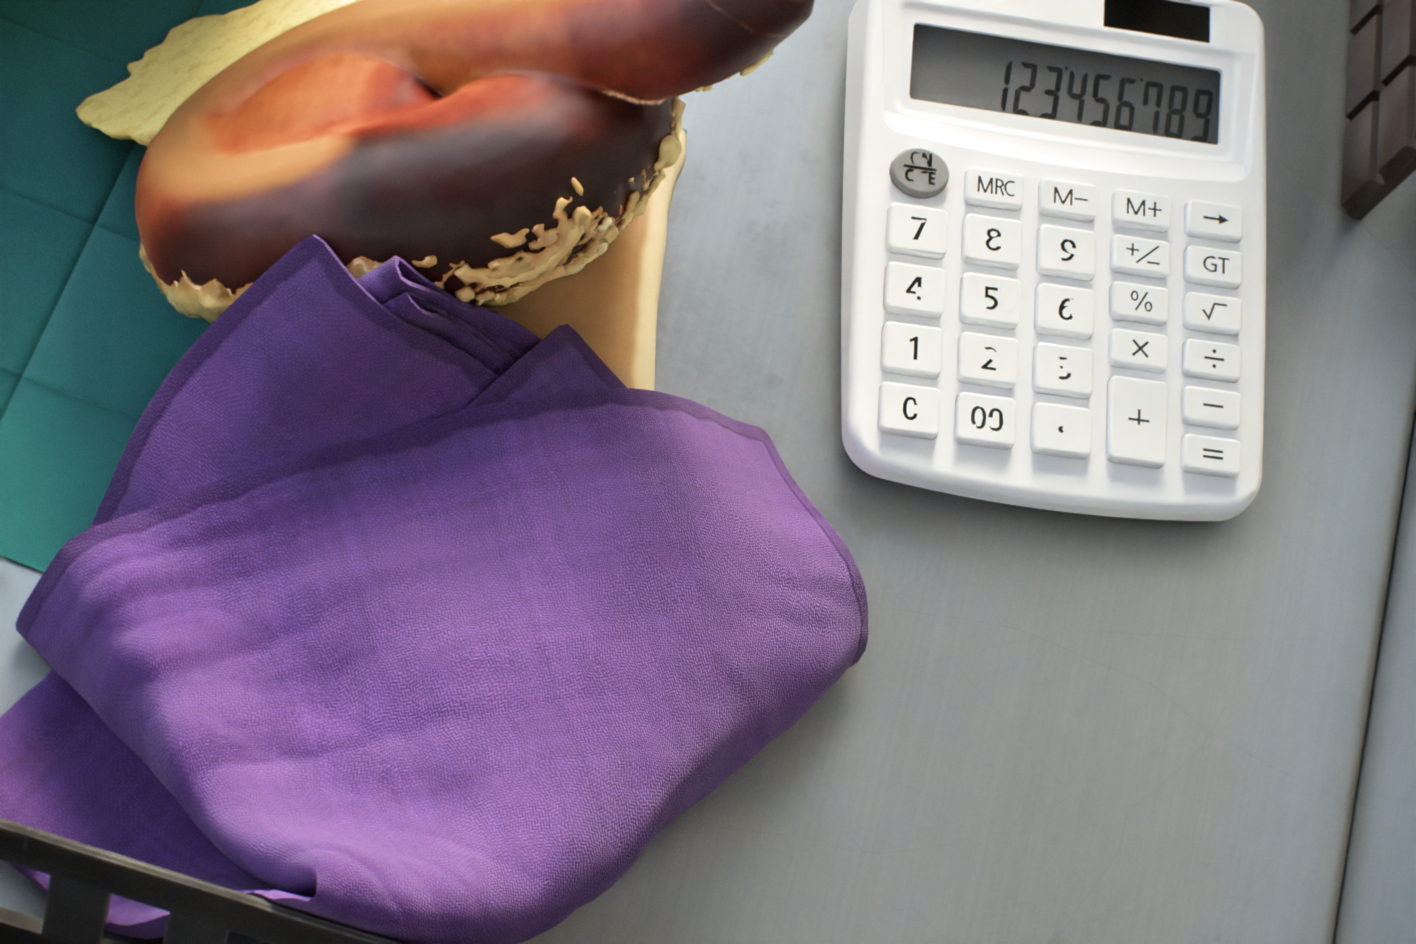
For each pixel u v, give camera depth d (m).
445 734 0.654
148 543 0.675
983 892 0.719
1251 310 0.775
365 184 0.673
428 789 0.649
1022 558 0.757
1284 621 0.765
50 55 0.755
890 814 0.722
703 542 0.696
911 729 0.732
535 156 0.677
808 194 0.786
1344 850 0.744
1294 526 0.777
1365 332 0.805
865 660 0.736
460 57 0.703
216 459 0.681
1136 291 0.768
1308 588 0.770
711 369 0.759
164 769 0.650
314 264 0.672
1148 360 0.763
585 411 0.697
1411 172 0.797
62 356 0.723
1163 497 0.756
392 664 0.660
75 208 0.739
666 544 0.688
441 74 0.708
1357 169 0.812
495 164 0.675
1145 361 0.763
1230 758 0.747
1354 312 0.807
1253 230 0.782
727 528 0.703
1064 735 0.740
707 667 0.683
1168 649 0.755
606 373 0.708
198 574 0.672
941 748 0.731
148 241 0.698
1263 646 0.761
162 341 0.730
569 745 0.656
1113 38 0.790
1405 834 0.711
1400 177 0.799
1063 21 0.787
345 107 0.702
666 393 0.717
